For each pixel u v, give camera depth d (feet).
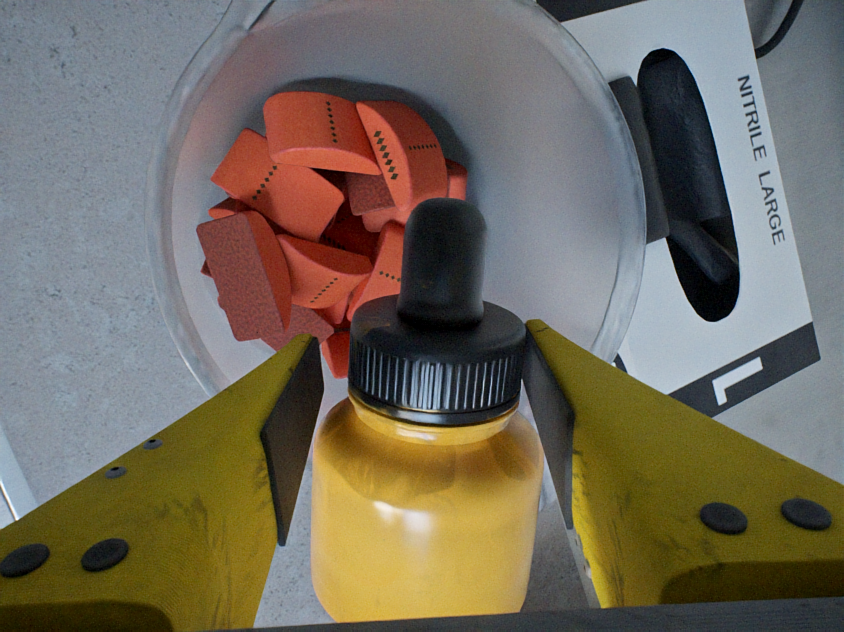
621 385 0.329
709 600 0.202
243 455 0.291
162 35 1.012
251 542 0.287
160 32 1.010
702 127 1.168
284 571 1.125
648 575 0.212
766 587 0.200
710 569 0.198
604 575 0.269
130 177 1.005
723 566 0.198
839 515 0.215
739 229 1.144
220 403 0.341
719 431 0.273
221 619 0.245
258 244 0.792
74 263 0.984
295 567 1.132
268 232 0.812
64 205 0.975
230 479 0.272
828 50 1.535
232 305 0.834
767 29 1.463
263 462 0.313
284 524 0.333
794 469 0.241
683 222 1.155
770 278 1.176
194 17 1.027
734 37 1.116
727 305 1.278
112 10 0.985
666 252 1.089
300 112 0.812
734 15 1.113
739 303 1.153
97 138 0.986
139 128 1.006
